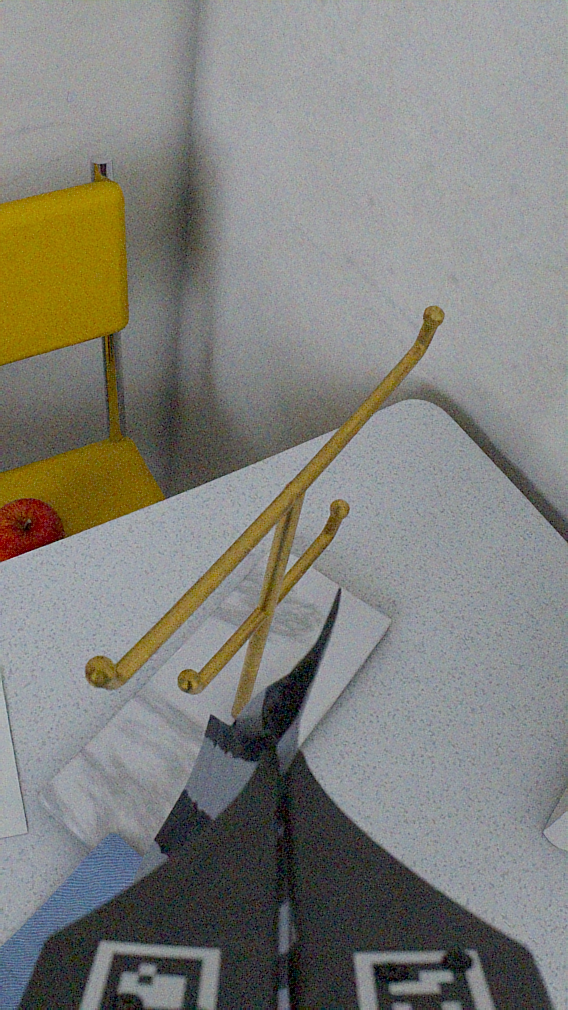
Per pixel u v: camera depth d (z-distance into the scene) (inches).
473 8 23.23
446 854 17.06
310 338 36.00
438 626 21.62
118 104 38.35
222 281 42.18
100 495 37.26
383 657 20.96
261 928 4.65
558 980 14.76
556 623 21.57
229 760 8.92
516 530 23.96
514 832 17.35
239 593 21.81
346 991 4.00
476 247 25.66
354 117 29.55
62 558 23.11
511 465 26.42
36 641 21.16
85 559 23.11
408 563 23.15
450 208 26.30
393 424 27.11
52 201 31.63
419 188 27.41
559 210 22.31
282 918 7.36
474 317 26.50
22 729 19.33
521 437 25.72
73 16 34.85
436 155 26.28
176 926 4.68
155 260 44.91
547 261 23.15
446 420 27.26
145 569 22.93
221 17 35.85
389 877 5.13
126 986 4.11
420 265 28.33
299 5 30.69
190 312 46.64
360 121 29.31
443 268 27.30
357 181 30.35
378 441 26.57
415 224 28.05
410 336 29.76
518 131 22.95
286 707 7.14
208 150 40.03
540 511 25.60
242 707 18.70
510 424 26.06
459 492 25.04
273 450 41.73
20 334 33.44
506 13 22.20
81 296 33.80
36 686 20.21
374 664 20.81
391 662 20.84
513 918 15.86
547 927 15.65
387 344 31.13
